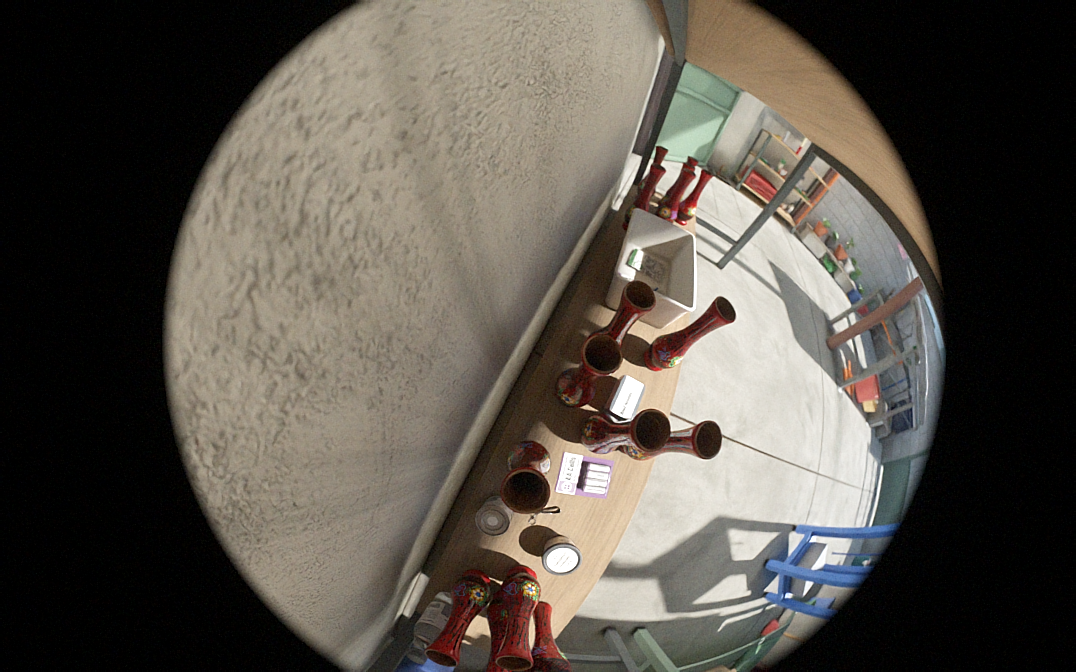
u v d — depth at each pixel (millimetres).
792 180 415
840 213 948
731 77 227
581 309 555
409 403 179
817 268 1375
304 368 68
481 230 177
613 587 429
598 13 65
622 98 302
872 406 615
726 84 727
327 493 88
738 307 893
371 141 53
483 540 334
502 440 423
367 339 109
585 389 339
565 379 376
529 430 436
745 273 1011
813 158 275
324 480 86
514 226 229
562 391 386
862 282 1158
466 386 304
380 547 167
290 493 54
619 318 322
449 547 316
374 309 107
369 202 72
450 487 424
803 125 175
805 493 526
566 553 301
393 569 212
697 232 1084
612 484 404
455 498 516
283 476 51
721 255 1034
